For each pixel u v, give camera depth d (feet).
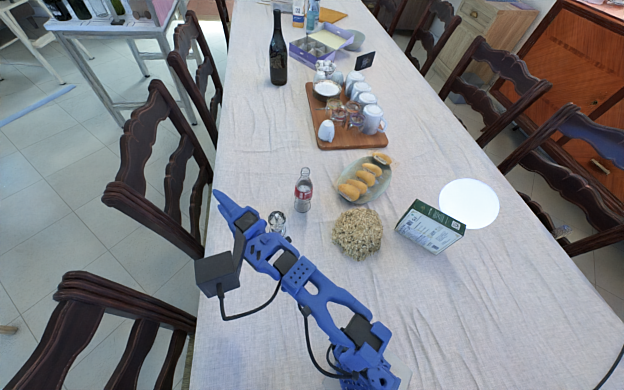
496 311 1.930
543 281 2.088
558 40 5.307
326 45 4.150
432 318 1.862
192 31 3.602
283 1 5.274
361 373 1.433
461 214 2.136
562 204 5.908
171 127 6.483
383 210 2.437
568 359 1.763
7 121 6.103
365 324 1.055
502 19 6.865
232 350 1.605
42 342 1.155
